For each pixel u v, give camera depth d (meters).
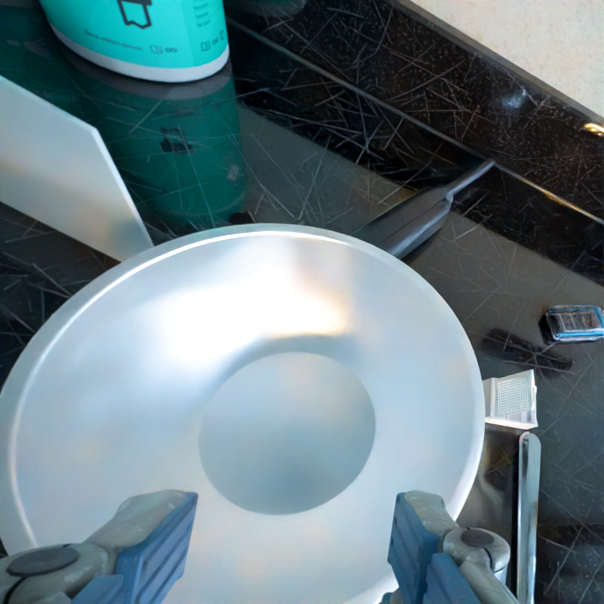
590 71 0.329
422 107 0.365
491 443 0.255
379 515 0.189
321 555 0.173
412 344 0.226
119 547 0.067
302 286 0.217
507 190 0.384
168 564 0.078
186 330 0.190
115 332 0.160
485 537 0.086
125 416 0.166
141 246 0.195
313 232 0.195
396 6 0.304
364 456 0.218
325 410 0.216
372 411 0.231
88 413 0.152
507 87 0.333
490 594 0.068
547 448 0.270
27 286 0.197
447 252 0.317
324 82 0.354
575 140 0.357
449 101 0.354
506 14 0.310
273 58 0.342
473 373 0.193
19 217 0.210
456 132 0.378
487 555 0.080
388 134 0.355
